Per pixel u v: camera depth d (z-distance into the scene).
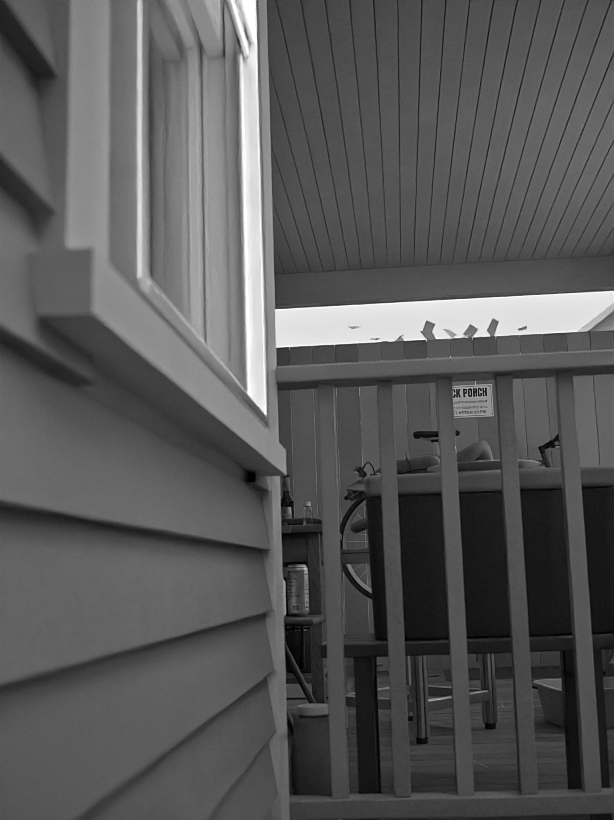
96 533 0.897
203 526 1.316
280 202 5.106
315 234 5.605
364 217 5.362
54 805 0.716
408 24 3.468
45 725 0.732
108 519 0.880
